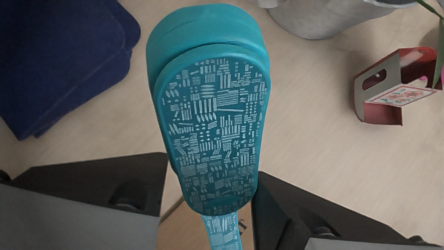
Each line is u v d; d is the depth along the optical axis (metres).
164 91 0.072
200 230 0.341
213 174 0.101
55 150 0.305
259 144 0.099
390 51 0.485
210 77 0.073
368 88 0.458
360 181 0.428
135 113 0.342
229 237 0.143
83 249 0.053
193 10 0.072
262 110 0.089
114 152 0.327
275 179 0.131
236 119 0.088
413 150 0.468
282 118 0.404
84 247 0.053
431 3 0.536
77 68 0.318
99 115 0.328
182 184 0.099
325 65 0.440
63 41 0.315
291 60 0.423
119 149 0.330
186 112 0.080
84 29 0.326
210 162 0.097
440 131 0.493
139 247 0.058
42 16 0.310
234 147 0.096
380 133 0.453
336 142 0.426
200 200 0.106
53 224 0.054
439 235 0.460
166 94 0.073
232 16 0.075
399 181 0.450
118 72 0.337
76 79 0.316
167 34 0.071
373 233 0.094
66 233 0.054
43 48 0.304
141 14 0.363
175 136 0.085
